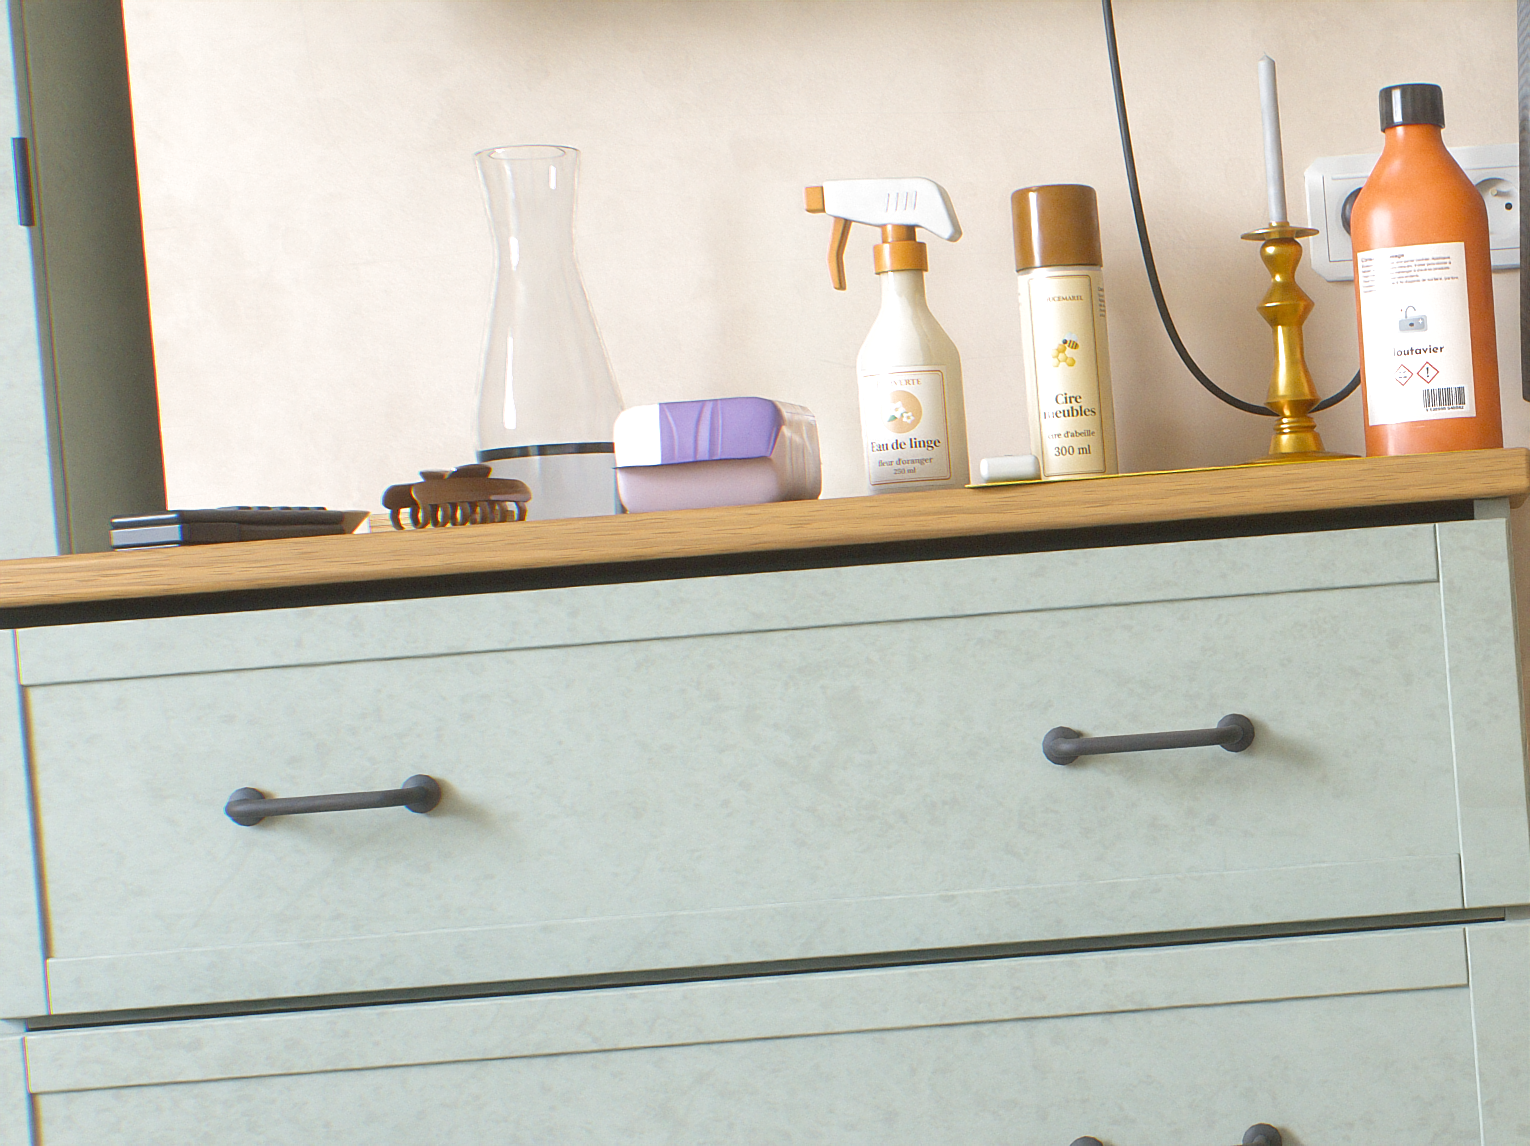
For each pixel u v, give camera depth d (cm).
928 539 185.3
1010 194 225.6
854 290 225.8
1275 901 184.4
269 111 225.0
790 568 223.6
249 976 184.1
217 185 225.1
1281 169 212.1
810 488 199.9
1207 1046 181.6
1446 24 225.5
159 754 184.0
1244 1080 181.7
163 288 225.3
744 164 225.4
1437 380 209.6
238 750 184.0
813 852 184.5
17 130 228.5
